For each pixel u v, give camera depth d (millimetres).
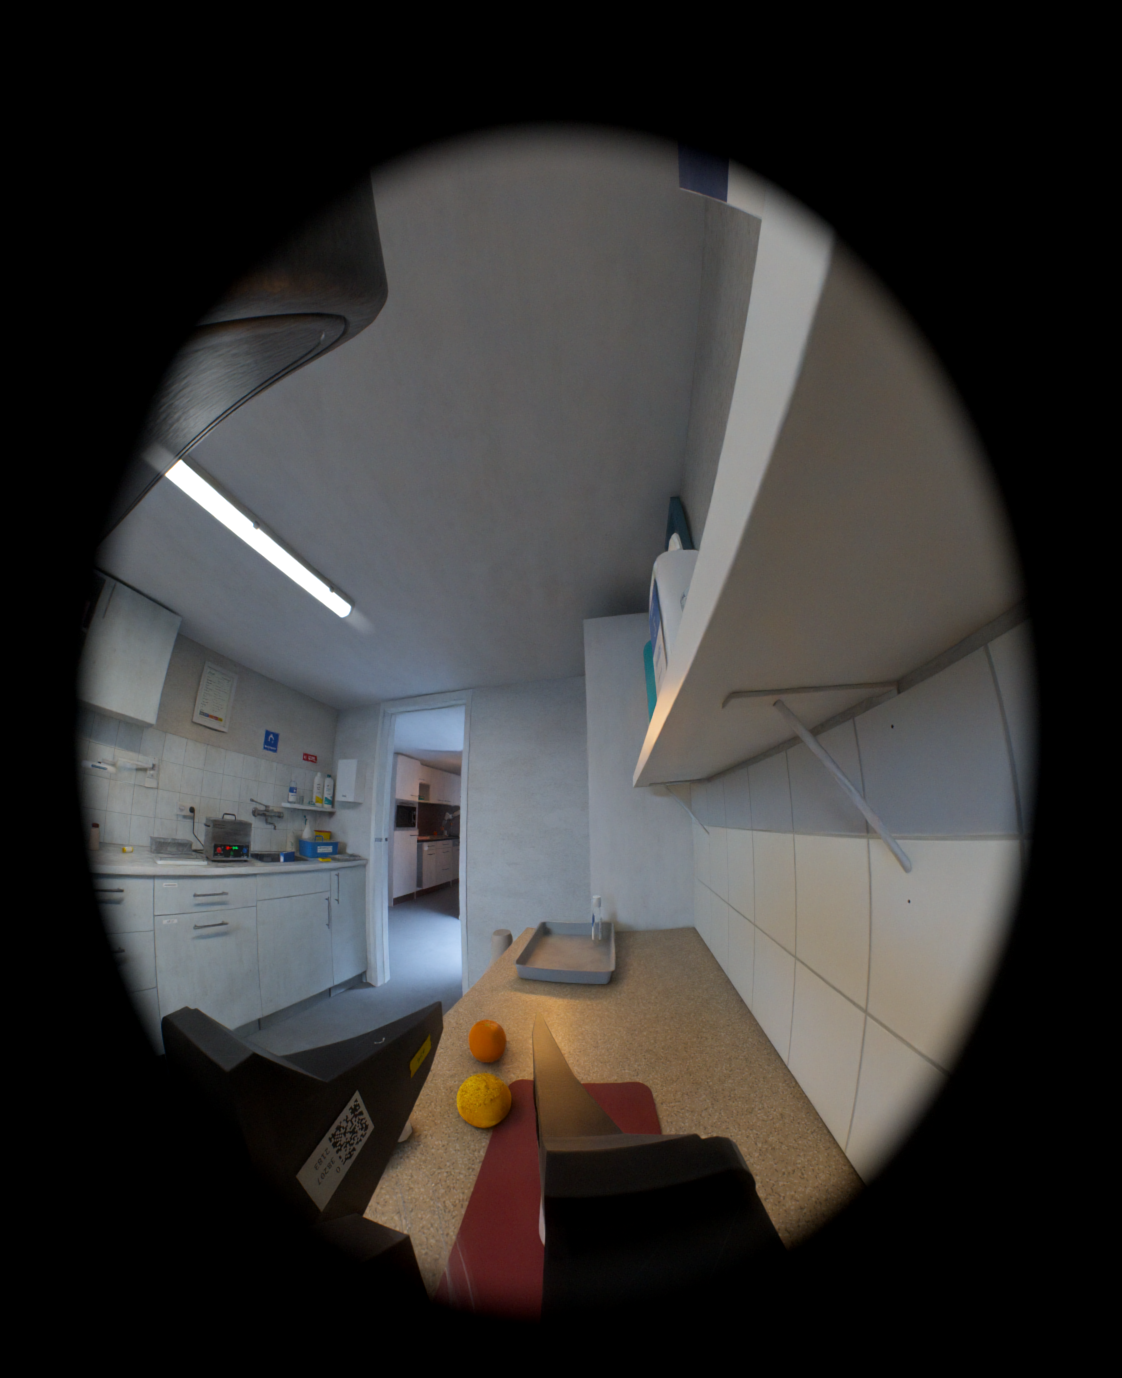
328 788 2266
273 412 443
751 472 65
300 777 2066
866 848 198
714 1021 415
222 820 1123
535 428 648
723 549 95
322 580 1012
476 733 2149
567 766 1956
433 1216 134
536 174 202
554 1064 60
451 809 6964
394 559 1019
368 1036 59
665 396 556
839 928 223
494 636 1586
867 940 179
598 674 1166
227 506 570
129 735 764
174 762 1041
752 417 57
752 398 54
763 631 126
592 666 1178
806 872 301
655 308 390
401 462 683
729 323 299
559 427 647
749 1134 194
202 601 929
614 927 960
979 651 86
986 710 83
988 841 77
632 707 1110
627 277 346
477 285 354
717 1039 368
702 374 452
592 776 1090
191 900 805
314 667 1740
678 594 370
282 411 452
